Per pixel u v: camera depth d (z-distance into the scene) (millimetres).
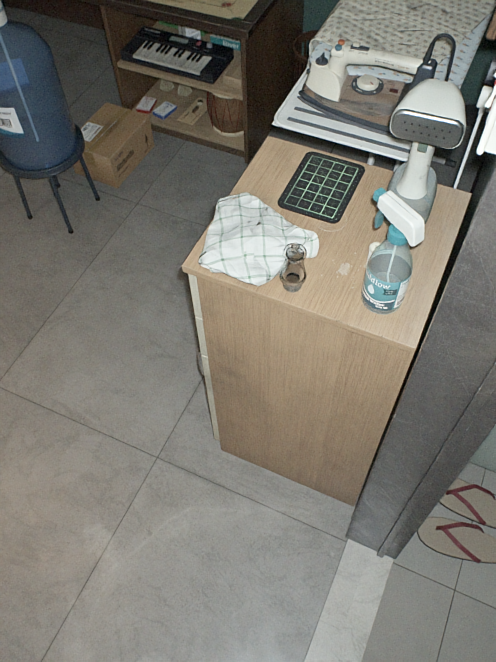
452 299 767
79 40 3086
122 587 1629
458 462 1087
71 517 1736
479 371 858
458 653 1528
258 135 2543
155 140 2644
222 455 1832
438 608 1586
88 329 2096
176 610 1595
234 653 1537
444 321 807
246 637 1556
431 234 1164
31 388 1971
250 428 1613
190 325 2098
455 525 1653
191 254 1147
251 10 2066
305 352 1195
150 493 1771
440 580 1624
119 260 2267
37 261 2272
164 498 1762
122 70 2484
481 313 765
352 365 1159
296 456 1627
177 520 1726
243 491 1769
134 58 2408
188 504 1751
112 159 2373
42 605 1607
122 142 2406
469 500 1725
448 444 1030
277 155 1297
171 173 2526
